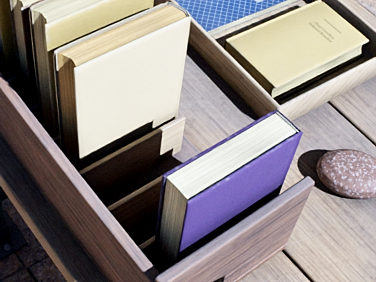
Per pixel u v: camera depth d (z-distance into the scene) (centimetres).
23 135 66.9
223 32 92.2
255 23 94.3
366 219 74.9
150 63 62.6
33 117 64.0
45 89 67.2
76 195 60.4
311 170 78.7
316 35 89.3
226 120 82.4
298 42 87.9
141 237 69.0
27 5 61.4
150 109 68.5
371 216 75.3
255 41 87.0
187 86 85.5
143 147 70.4
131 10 63.5
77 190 59.3
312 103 83.5
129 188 72.8
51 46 59.4
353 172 74.7
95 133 64.7
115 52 57.7
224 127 81.6
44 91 67.5
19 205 71.7
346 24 91.7
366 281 69.6
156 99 67.9
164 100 69.1
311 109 84.7
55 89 64.2
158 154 73.8
